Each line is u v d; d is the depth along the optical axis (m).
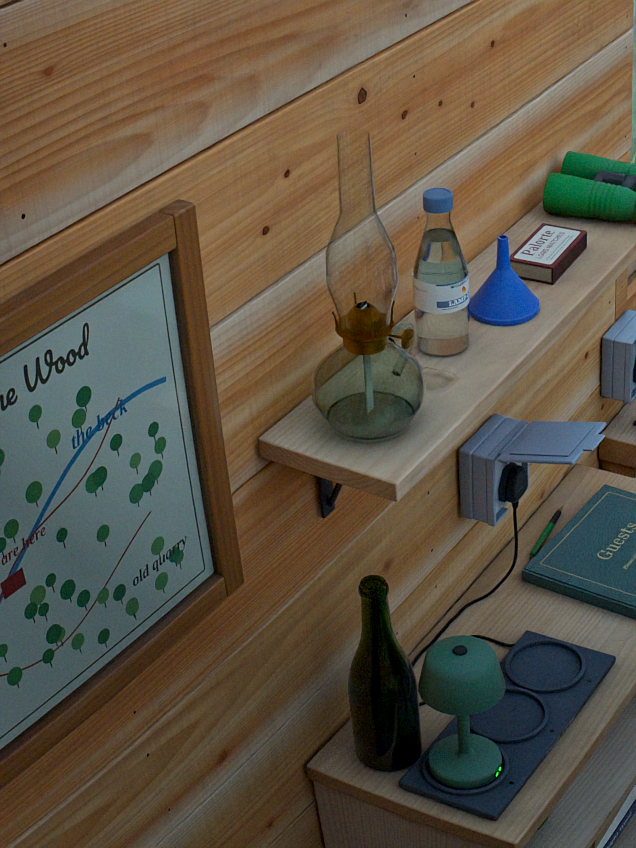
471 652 1.538
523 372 1.614
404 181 1.670
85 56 1.170
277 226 1.453
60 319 1.143
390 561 1.772
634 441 2.333
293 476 1.543
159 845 1.371
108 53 1.195
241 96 1.372
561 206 1.934
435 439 1.455
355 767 1.627
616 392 2.319
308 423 1.485
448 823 1.537
